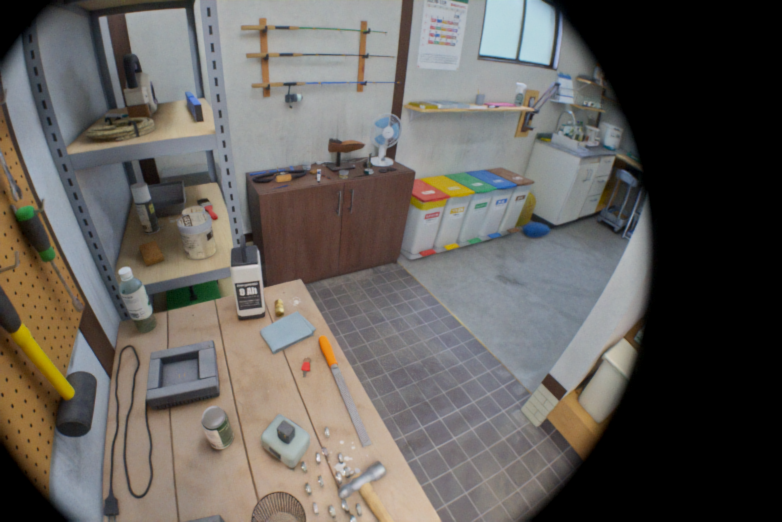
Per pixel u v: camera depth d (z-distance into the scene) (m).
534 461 1.257
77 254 0.736
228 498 0.540
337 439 0.637
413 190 2.442
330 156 2.309
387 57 2.049
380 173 2.095
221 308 0.974
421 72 2.189
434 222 2.469
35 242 0.472
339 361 0.805
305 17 1.753
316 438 0.640
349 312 2.138
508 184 2.572
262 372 0.780
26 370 0.400
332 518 0.506
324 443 0.630
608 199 3.355
